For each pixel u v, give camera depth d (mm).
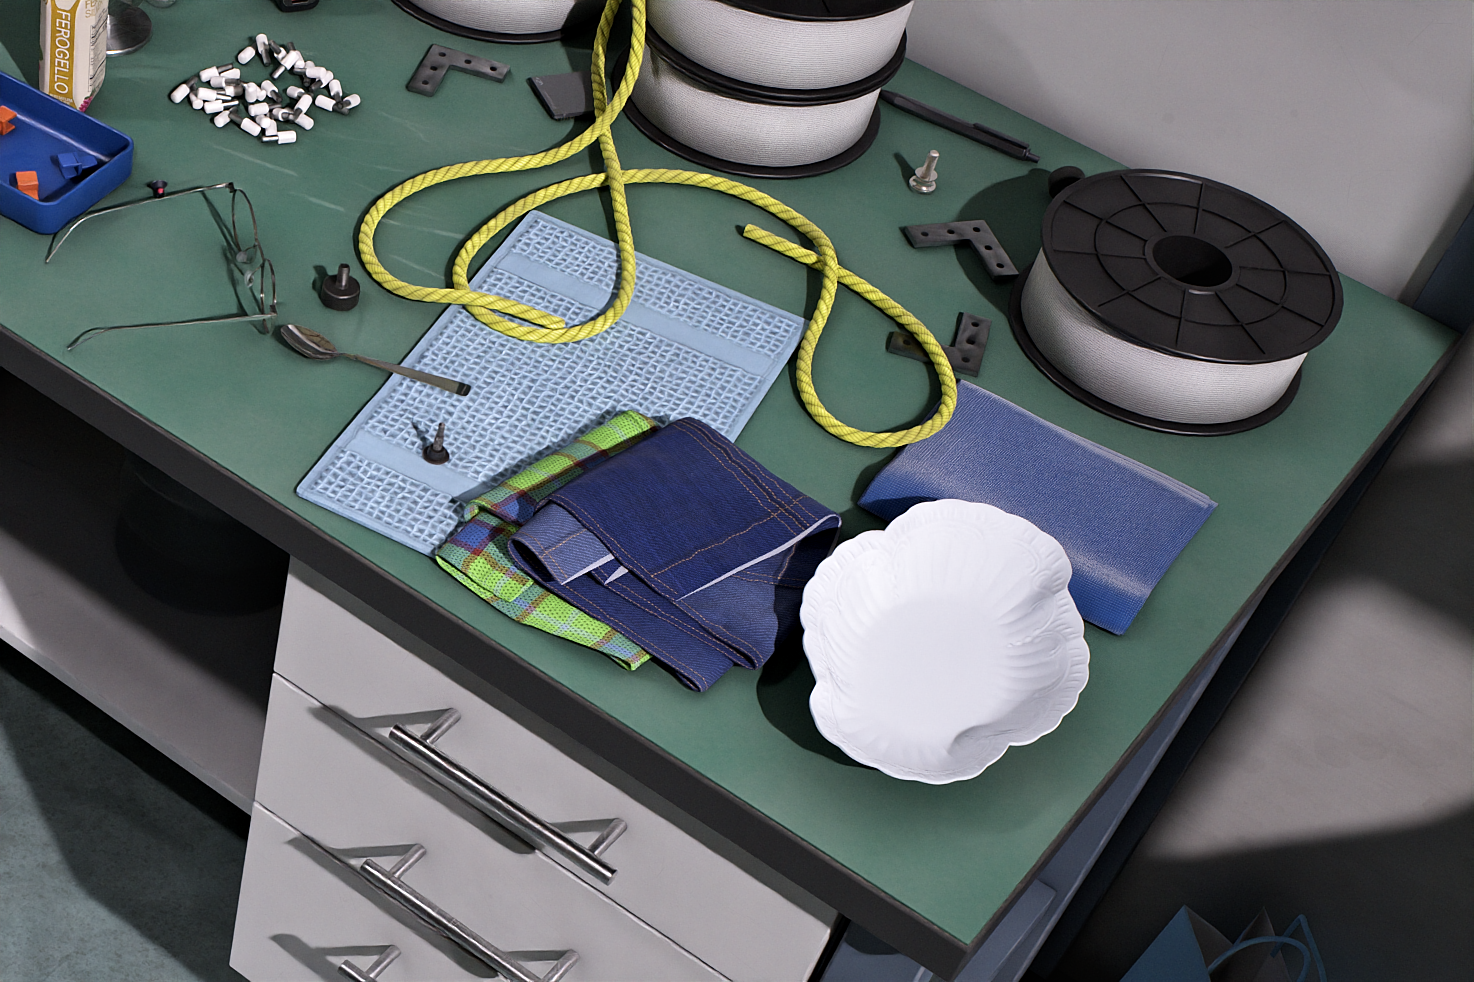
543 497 1423
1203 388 1506
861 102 1662
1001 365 1564
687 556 1400
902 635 1393
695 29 1623
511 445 1484
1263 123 1638
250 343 1535
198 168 1648
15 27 1743
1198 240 1556
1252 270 1540
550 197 1639
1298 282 1535
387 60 1742
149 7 1768
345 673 1543
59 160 1620
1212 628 1422
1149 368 1506
